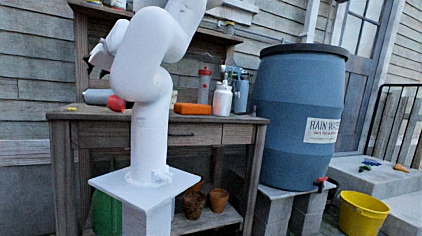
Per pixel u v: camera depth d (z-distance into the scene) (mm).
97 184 488
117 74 387
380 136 2484
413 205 1622
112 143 768
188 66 1365
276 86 1112
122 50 379
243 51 1509
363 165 1933
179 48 428
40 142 1090
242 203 1163
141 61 374
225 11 1363
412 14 2318
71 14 1042
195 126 896
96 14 978
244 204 1143
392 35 2205
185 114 902
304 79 1040
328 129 1089
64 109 743
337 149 2325
